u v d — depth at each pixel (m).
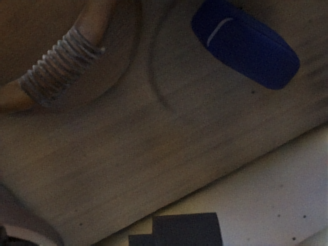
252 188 0.642
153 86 0.571
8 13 0.495
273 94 0.604
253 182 0.646
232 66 0.520
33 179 0.580
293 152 0.653
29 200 0.588
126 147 0.590
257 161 0.660
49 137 0.567
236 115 0.604
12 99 0.488
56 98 0.535
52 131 0.565
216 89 0.587
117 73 0.541
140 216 0.625
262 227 0.612
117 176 0.600
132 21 0.525
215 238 0.070
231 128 0.608
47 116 0.545
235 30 0.511
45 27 0.505
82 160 0.584
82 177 0.592
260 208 0.625
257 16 0.567
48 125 0.562
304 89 0.610
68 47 0.474
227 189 0.650
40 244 0.480
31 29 0.503
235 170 0.661
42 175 0.581
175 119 0.590
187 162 0.612
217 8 0.524
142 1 0.536
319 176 0.628
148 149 0.596
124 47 0.532
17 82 0.486
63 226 0.609
